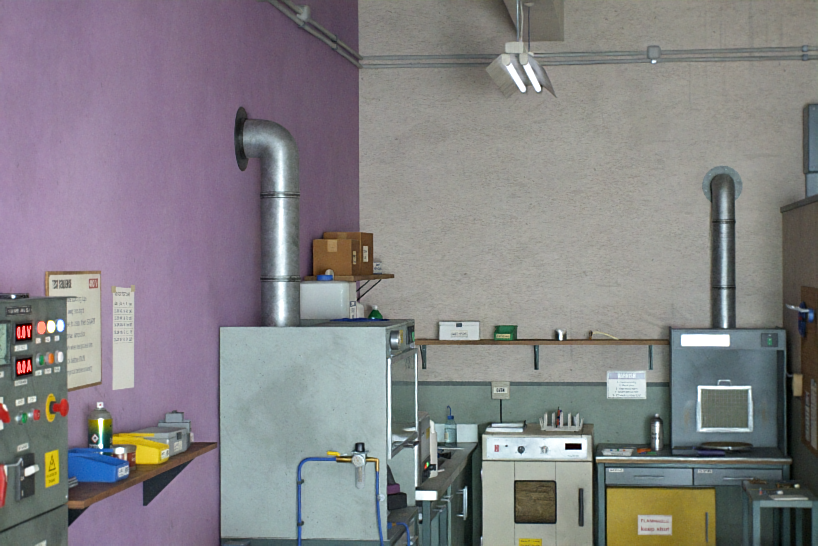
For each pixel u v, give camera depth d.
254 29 6.676
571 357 9.140
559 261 9.146
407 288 9.257
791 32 8.979
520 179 9.173
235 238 6.335
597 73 9.116
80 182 4.535
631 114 9.092
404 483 6.768
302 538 6.002
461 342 8.975
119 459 4.359
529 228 9.167
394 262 9.266
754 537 7.261
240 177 6.422
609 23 9.106
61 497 3.761
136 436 4.758
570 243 9.138
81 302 4.513
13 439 3.468
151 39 5.222
